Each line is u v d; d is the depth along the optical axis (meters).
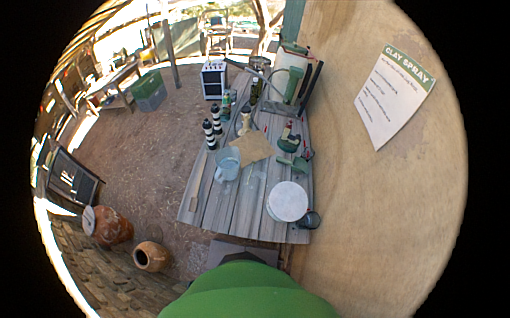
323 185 0.593
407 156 0.164
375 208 0.254
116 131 1.684
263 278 0.274
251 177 0.685
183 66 2.834
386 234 0.187
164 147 1.585
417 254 0.067
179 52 2.971
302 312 0.120
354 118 0.398
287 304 0.147
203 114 1.892
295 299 0.165
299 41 1.259
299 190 0.576
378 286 0.127
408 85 0.115
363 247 0.250
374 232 0.231
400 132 0.185
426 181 0.099
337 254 0.352
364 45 0.239
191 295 0.180
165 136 1.666
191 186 0.638
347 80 0.421
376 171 0.276
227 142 0.771
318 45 0.693
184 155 1.554
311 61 0.877
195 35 2.484
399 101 0.165
